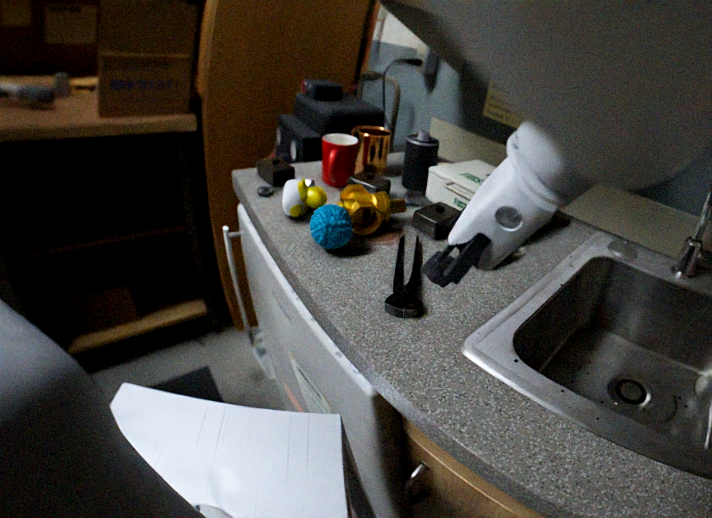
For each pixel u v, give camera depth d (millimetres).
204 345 684
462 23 66
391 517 397
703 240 683
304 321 352
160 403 147
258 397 663
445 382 284
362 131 738
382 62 1135
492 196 247
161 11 484
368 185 598
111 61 383
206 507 91
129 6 387
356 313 330
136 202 527
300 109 850
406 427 332
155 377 448
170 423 138
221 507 103
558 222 757
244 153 835
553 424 266
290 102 956
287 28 865
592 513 175
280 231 408
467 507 307
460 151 966
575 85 73
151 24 468
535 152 238
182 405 166
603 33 64
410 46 1059
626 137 93
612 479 211
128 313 461
